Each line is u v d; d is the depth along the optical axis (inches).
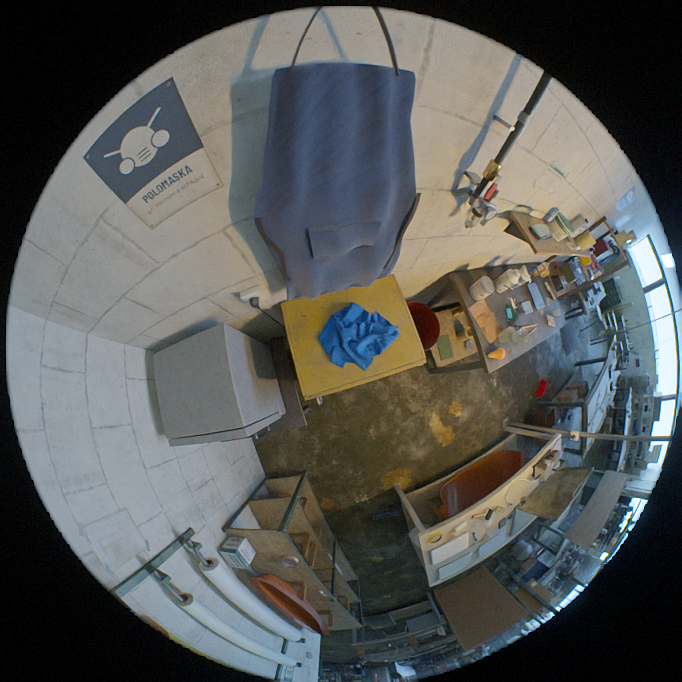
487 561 48.33
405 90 3.83
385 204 13.78
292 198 10.94
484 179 11.54
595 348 76.68
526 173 10.56
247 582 19.58
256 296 26.72
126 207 5.62
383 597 45.90
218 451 43.03
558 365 72.78
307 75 2.59
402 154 9.26
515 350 37.76
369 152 9.00
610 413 55.93
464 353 65.90
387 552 55.41
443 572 26.87
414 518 40.26
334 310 33.36
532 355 73.40
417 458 65.03
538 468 30.95
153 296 17.02
